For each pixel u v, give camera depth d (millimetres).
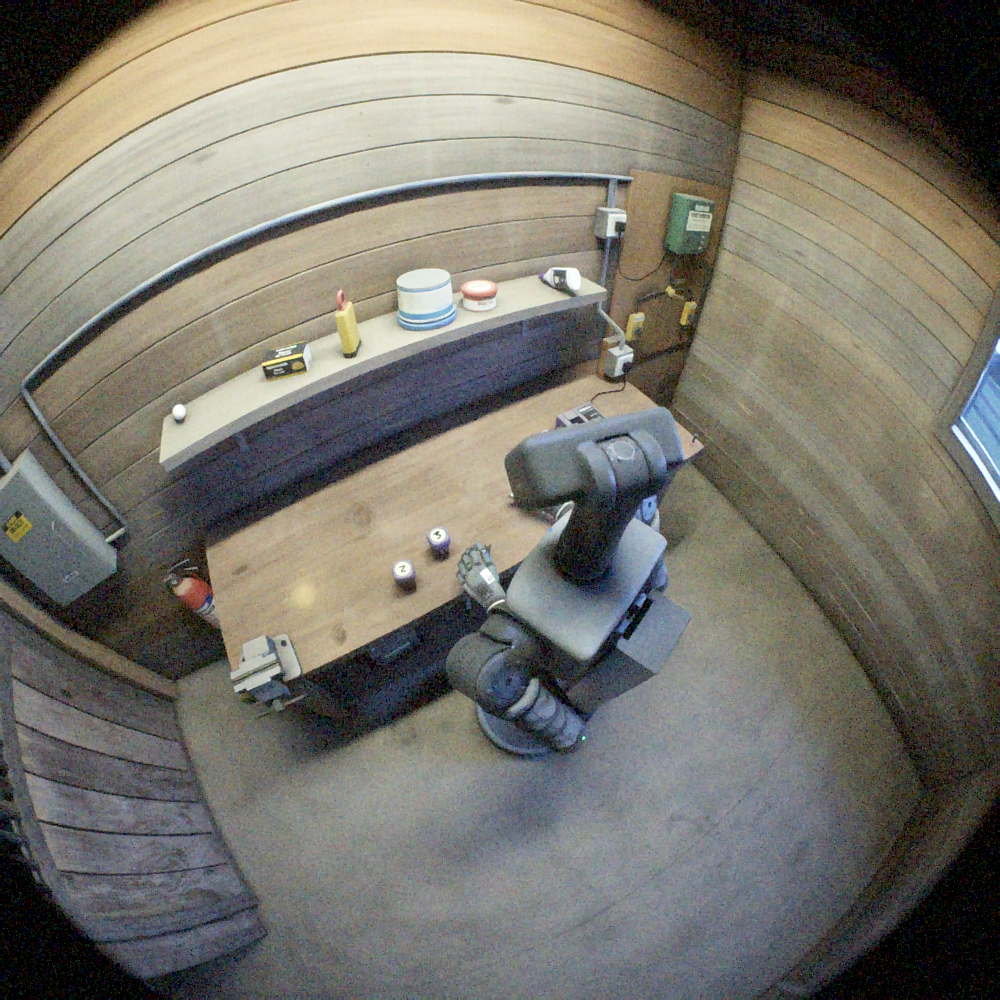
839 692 1426
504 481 1244
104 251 421
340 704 1396
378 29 357
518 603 501
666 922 842
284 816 1229
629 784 1359
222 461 1029
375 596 1020
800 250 1105
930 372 754
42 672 620
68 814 328
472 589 908
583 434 373
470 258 1022
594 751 1472
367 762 1447
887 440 1104
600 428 377
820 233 957
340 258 831
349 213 747
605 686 635
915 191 361
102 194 316
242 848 1067
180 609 1294
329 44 347
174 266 567
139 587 1083
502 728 1374
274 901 901
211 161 452
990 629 516
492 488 1228
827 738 1280
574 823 1267
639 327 1551
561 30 470
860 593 1456
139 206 413
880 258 747
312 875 1049
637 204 1094
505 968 759
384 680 1465
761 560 1999
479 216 926
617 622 489
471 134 711
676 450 390
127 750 898
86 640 973
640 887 1012
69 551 699
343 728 1538
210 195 515
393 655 1476
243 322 798
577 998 566
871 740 1165
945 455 793
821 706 1407
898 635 1196
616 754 1454
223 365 841
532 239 1065
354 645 937
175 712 1451
